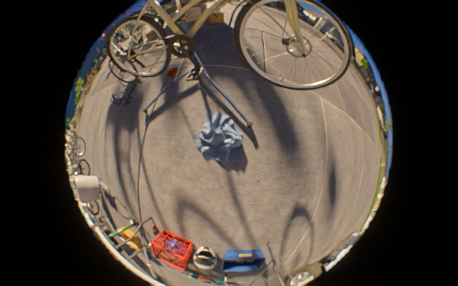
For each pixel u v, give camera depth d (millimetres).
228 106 872
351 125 883
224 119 816
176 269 430
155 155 785
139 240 508
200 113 859
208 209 709
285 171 770
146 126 840
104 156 749
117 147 786
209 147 784
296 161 786
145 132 832
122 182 707
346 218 525
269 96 900
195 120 847
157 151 792
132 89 932
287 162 785
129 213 625
